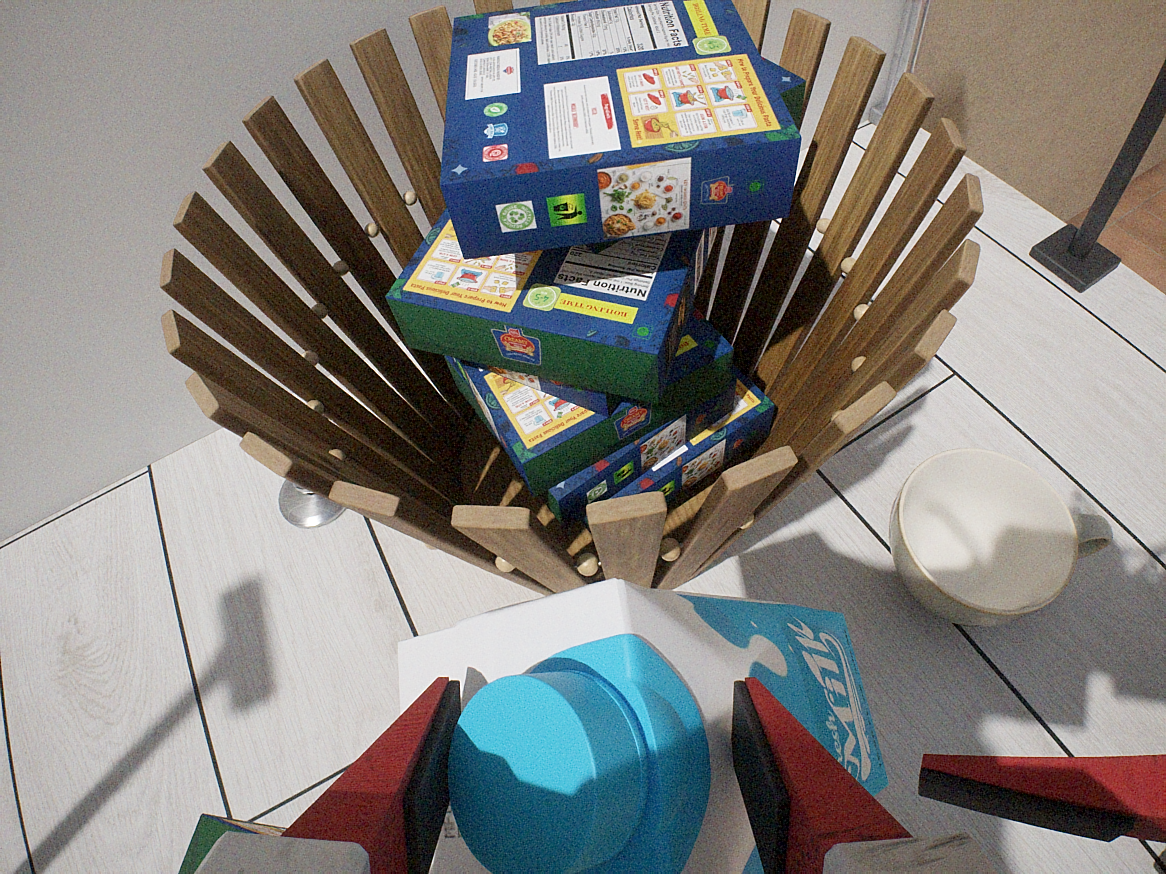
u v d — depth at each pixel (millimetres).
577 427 347
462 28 313
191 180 426
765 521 484
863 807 82
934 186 299
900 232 323
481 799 102
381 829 79
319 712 428
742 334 493
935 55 1022
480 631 131
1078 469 485
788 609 195
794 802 88
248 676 444
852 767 165
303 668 446
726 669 130
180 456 559
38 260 403
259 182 352
